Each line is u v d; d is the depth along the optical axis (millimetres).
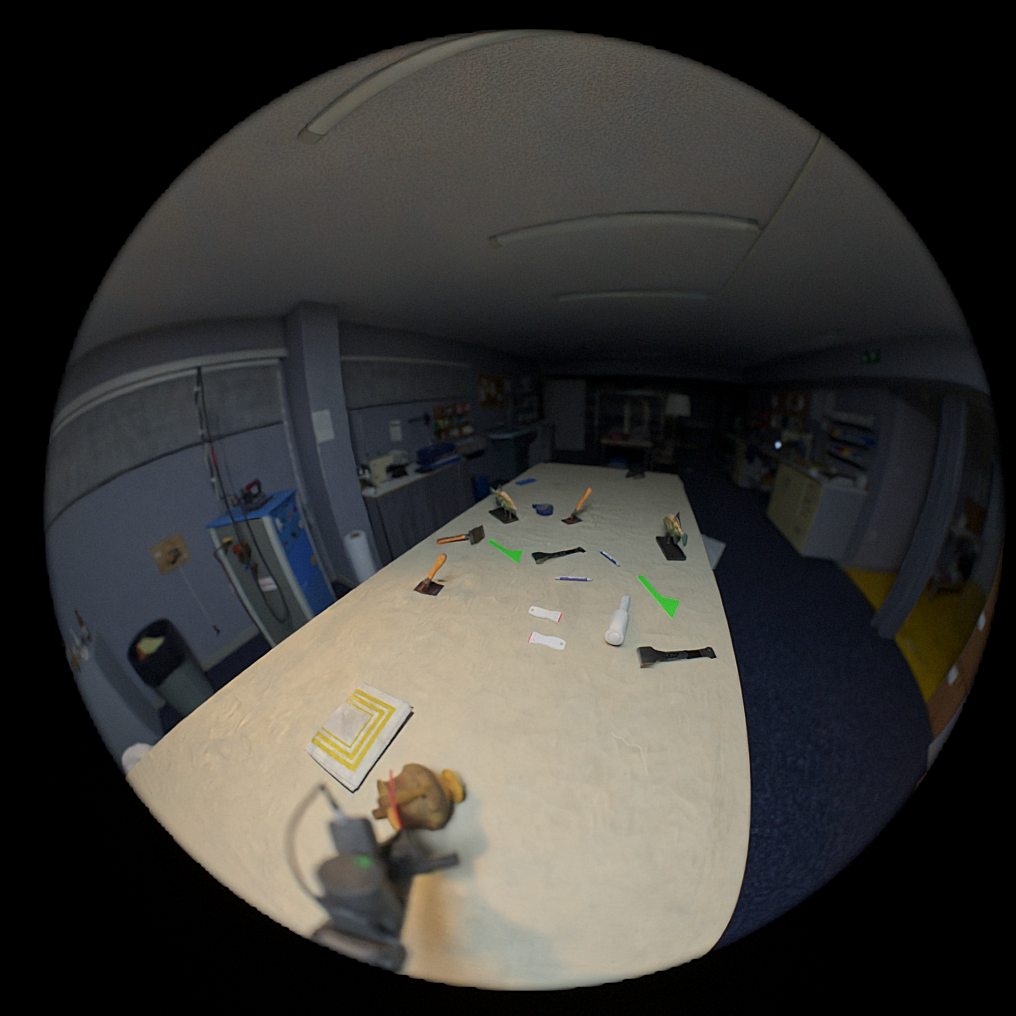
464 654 676
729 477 4648
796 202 316
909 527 1295
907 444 1129
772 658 1252
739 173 330
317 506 1926
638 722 471
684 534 972
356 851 116
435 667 632
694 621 724
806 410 2664
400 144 336
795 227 452
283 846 152
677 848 214
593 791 348
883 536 1524
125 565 589
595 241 1029
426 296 1697
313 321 1348
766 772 664
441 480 2759
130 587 608
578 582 955
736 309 1587
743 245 751
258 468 1513
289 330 1358
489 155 454
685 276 1265
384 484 2335
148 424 679
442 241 987
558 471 2328
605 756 411
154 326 496
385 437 2656
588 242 1046
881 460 1369
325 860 82
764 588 1875
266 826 173
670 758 381
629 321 2487
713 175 394
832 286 698
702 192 503
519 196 691
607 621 770
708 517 3254
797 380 2528
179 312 581
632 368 5200
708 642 641
